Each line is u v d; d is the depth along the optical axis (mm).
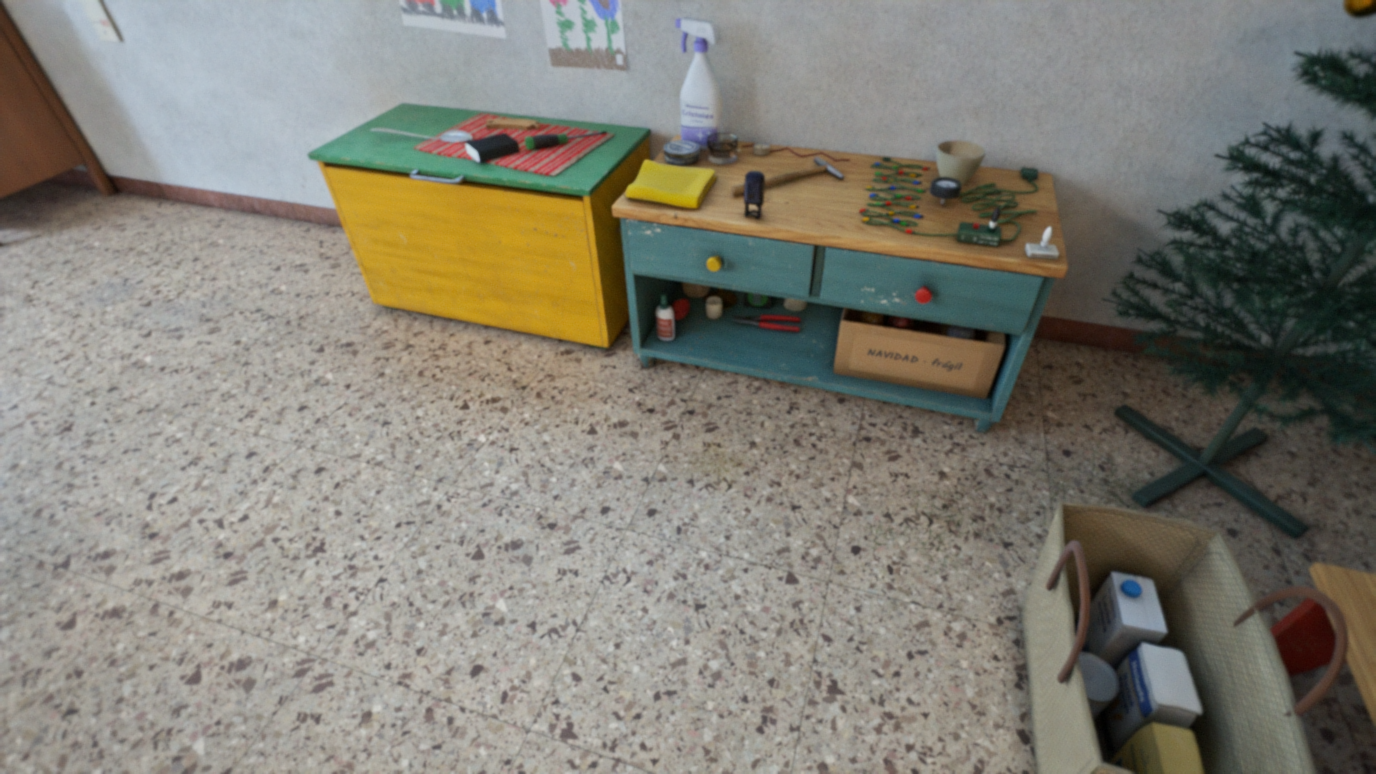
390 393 1650
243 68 2010
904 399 1506
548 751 1020
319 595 1229
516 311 1757
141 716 1070
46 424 1585
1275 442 1479
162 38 2031
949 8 1373
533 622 1182
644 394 1632
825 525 1329
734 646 1142
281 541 1321
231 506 1390
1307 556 1258
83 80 2241
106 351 1797
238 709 1075
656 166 1489
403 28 1769
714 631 1163
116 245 2237
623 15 1578
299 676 1115
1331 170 1101
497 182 1498
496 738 1036
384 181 1614
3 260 2173
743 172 1515
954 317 1321
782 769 996
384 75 1877
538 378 1684
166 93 2165
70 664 1137
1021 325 1289
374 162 1570
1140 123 1399
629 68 1653
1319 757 997
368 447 1511
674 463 1460
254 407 1619
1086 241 1583
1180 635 1013
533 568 1265
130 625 1190
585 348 1773
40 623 1195
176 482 1442
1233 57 1284
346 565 1277
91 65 2188
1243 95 1316
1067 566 1094
